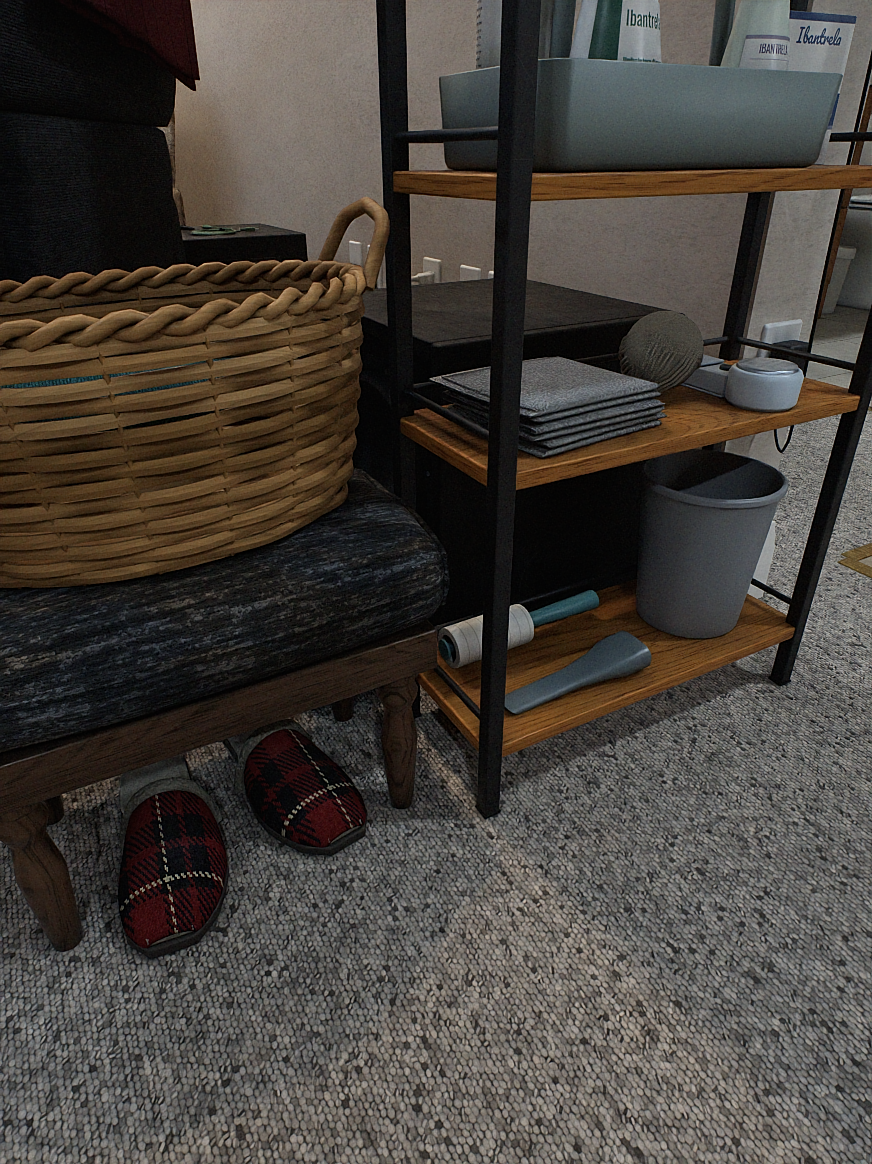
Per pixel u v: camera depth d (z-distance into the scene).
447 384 0.684
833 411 0.763
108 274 0.621
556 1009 0.600
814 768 0.833
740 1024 0.589
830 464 0.823
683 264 0.966
